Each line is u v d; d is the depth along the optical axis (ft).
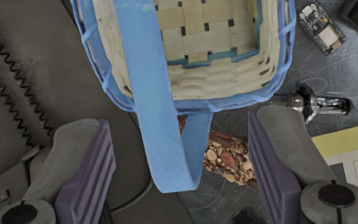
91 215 0.288
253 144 0.340
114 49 1.146
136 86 0.656
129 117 1.473
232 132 1.452
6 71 1.479
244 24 1.315
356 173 1.425
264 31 1.204
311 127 1.412
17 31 1.430
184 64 1.351
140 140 1.494
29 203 0.254
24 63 1.461
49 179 0.277
